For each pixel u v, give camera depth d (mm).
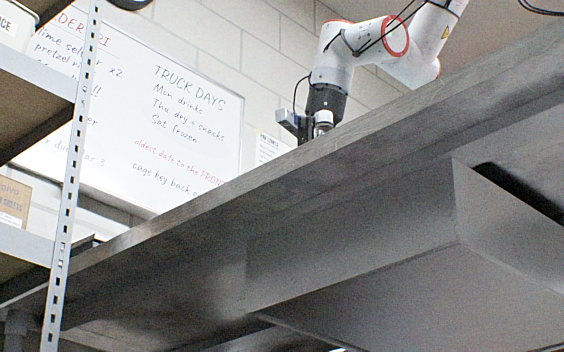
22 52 1922
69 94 1910
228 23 3204
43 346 1646
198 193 2764
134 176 2592
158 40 2897
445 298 1599
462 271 1490
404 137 1437
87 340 2268
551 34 1174
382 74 3887
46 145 2397
